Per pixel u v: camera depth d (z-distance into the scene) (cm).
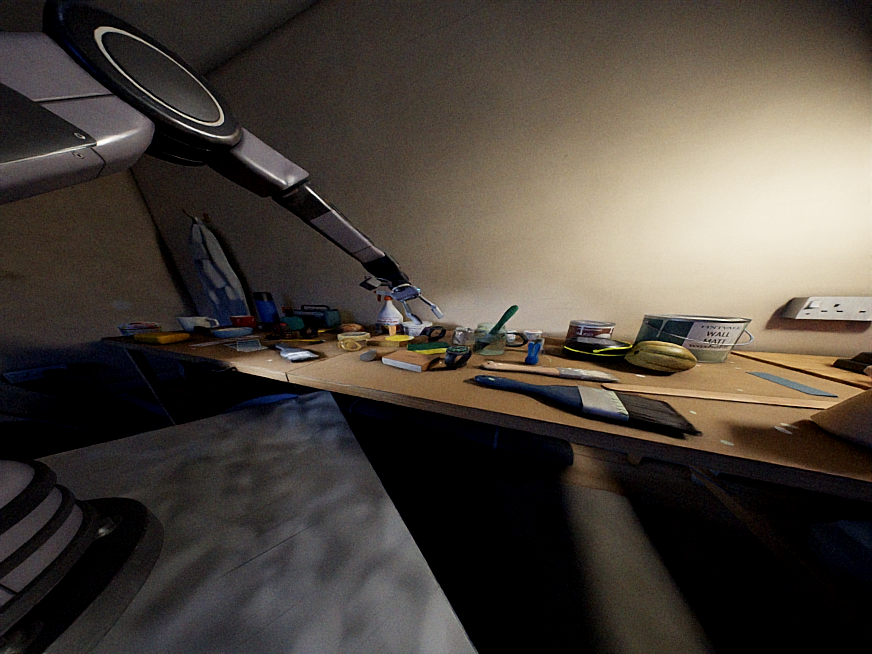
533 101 53.4
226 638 13.7
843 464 17.1
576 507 57.6
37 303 100.5
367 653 13.1
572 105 51.3
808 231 46.3
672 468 71.4
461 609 38.8
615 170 52.9
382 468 70.0
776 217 47.1
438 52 56.1
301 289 106.8
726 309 55.5
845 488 16.2
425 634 13.9
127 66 12.7
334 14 60.6
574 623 37.2
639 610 38.4
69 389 111.2
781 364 44.8
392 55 59.6
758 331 54.9
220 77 79.5
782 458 17.7
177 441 32.2
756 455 18.1
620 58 46.3
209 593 15.7
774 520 54.8
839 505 58.8
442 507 57.5
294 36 66.1
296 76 70.3
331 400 45.0
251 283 118.6
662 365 35.8
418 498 60.1
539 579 43.0
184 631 14.0
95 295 114.1
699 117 45.6
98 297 115.0
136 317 127.6
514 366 38.3
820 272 47.8
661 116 47.3
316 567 17.3
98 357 117.7
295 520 20.9
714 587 42.1
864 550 40.2
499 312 76.4
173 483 25.0
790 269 49.2
